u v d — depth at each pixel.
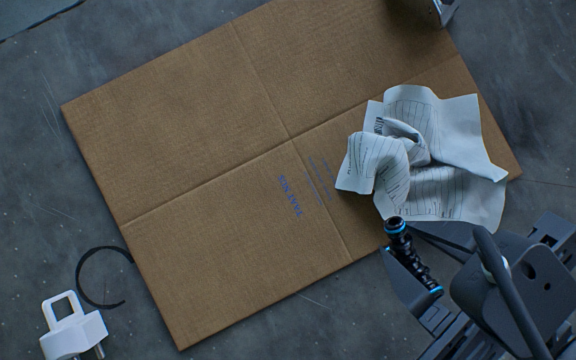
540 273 0.219
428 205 0.497
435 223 0.358
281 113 0.513
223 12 0.524
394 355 0.504
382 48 0.517
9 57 0.521
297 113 0.513
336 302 0.507
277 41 0.517
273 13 0.519
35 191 0.513
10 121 0.517
